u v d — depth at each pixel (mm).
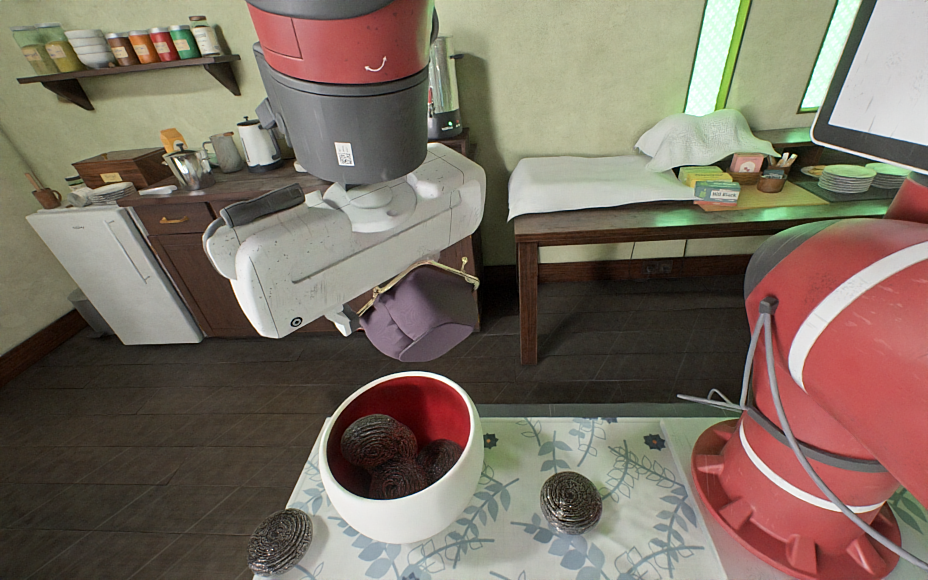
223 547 1309
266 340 2242
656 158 1752
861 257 244
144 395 1955
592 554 464
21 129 2148
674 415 617
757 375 408
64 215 1795
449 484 405
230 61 1891
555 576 449
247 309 239
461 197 308
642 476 537
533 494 530
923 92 277
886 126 303
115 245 1869
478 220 340
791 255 284
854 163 1772
